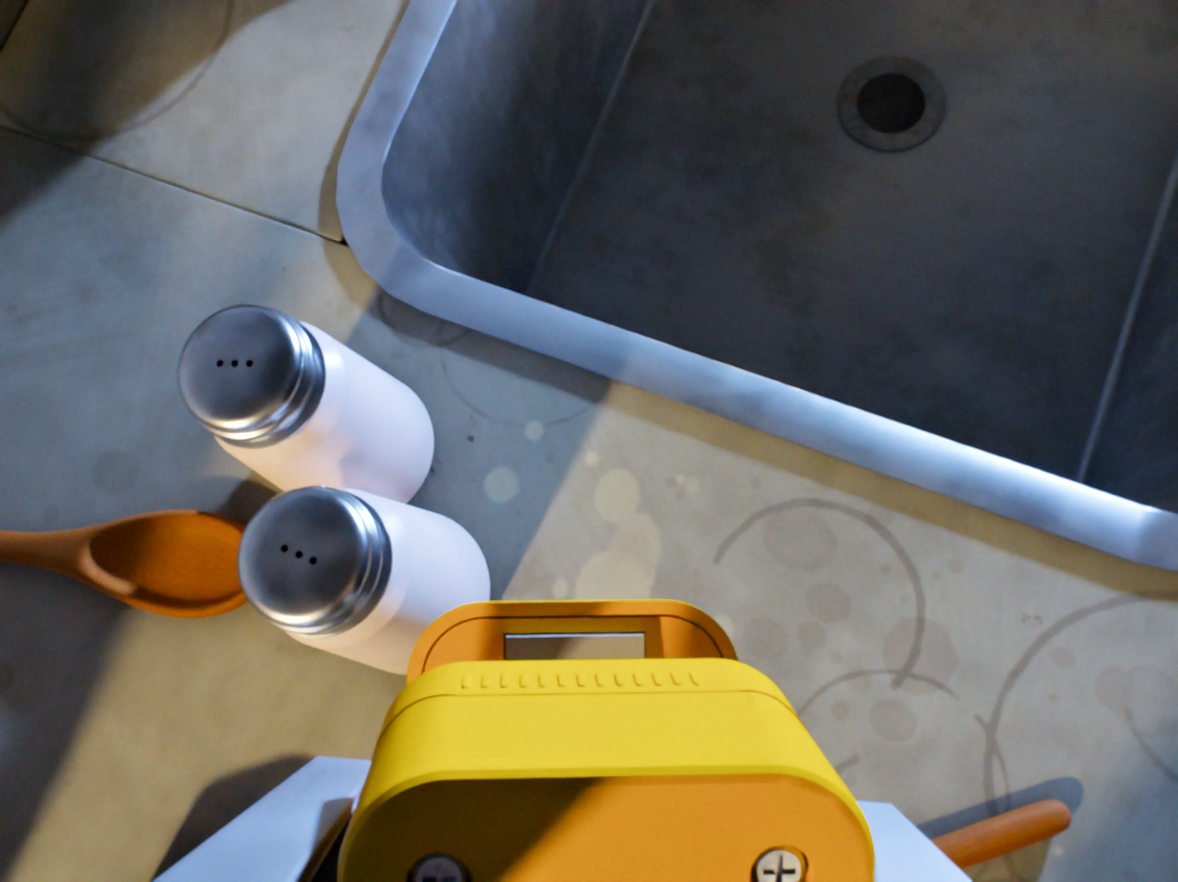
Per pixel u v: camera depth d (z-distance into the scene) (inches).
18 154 17.69
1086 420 21.79
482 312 15.61
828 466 14.38
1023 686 13.33
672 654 4.79
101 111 17.66
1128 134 23.18
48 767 14.95
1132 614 13.35
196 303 16.47
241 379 11.25
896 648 13.66
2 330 16.87
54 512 15.94
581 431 15.02
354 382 12.46
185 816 14.49
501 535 14.82
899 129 23.97
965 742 13.26
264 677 14.81
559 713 3.24
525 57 20.19
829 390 22.75
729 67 25.05
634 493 14.69
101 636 15.33
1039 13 24.21
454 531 13.86
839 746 13.47
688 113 24.90
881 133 24.03
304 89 17.17
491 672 3.60
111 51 17.94
